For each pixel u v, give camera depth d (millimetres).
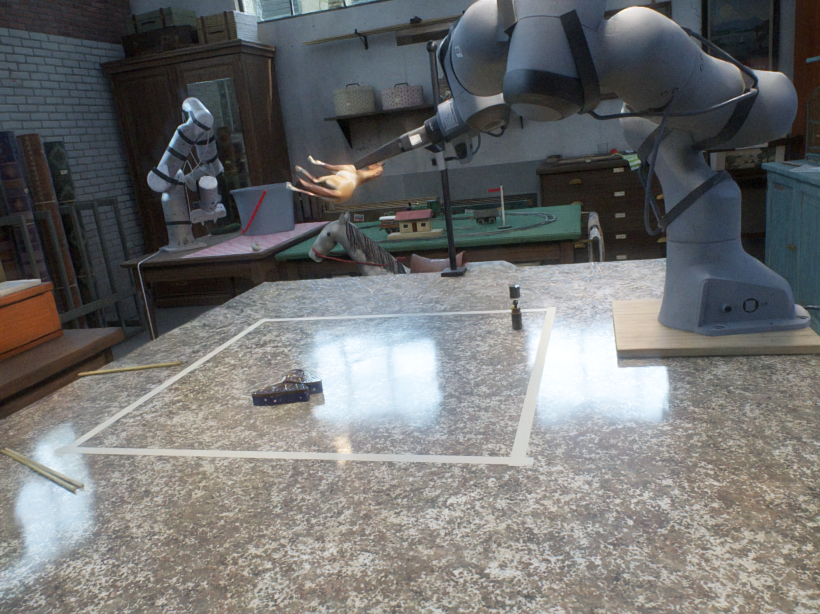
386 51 5404
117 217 4933
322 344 1297
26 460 919
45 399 1173
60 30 5055
